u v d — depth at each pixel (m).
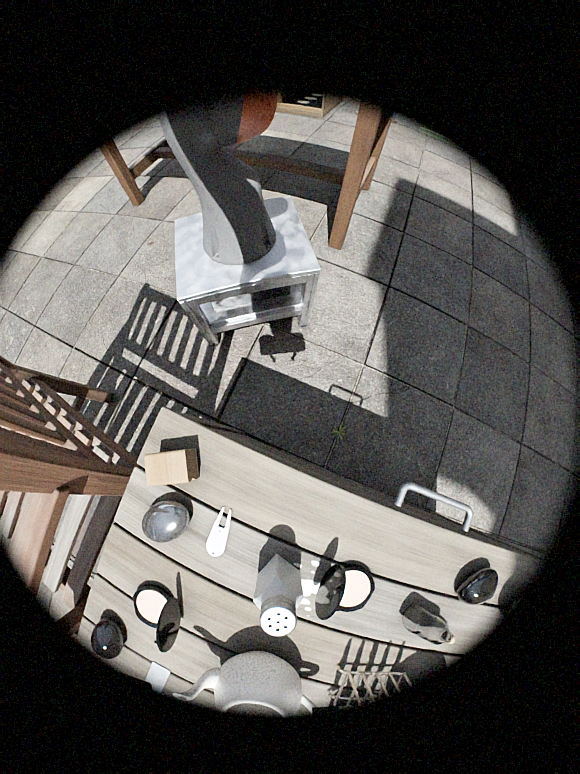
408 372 0.882
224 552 0.279
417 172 1.175
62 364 0.923
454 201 1.115
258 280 0.588
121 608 0.259
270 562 0.267
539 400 0.847
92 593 0.262
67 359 0.931
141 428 0.856
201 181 0.380
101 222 1.121
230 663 0.216
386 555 0.273
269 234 0.570
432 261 0.999
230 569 0.274
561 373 0.872
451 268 0.992
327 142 1.246
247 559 0.277
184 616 0.259
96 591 0.263
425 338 0.911
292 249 0.605
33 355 0.940
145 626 0.254
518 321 0.932
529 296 0.969
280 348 0.910
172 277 0.995
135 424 0.859
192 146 0.304
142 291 0.985
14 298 1.039
